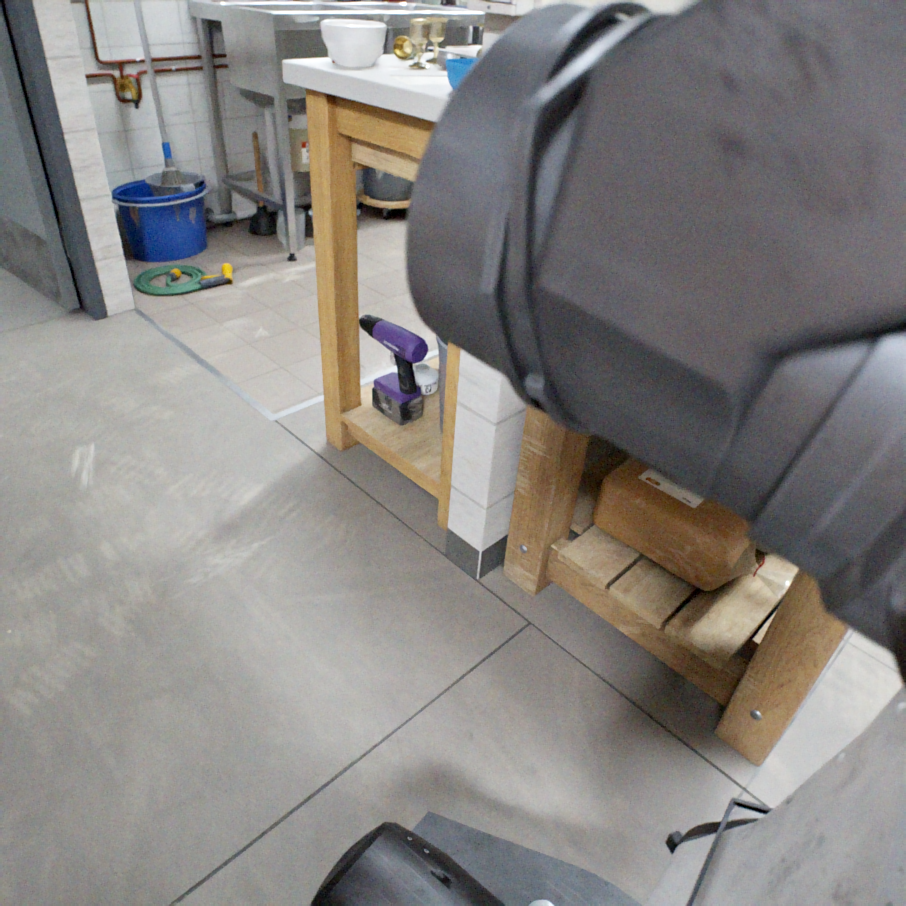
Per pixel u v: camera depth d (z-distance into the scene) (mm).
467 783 1090
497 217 173
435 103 1053
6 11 1955
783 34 111
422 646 1303
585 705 1218
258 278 2668
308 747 1123
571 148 145
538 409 219
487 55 178
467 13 2822
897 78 104
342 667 1254
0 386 1946
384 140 1247
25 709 1142
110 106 2601
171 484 1642
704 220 133
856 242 118
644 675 1277
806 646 975
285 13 2301
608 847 1020
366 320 1654
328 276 1513
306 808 1042
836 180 116
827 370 142
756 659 1051
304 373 2099
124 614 1320
